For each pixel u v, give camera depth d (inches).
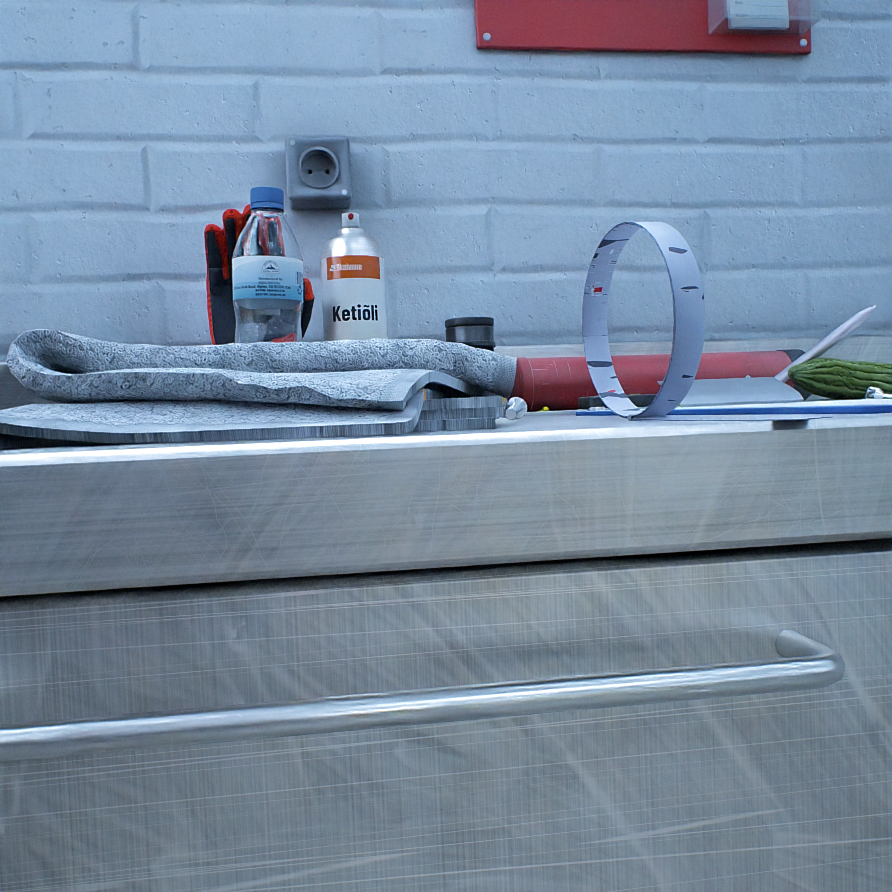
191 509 9.80
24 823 10.63
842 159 42.66
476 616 11.33
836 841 12.13
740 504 10.70
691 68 41.46
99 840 10.76
